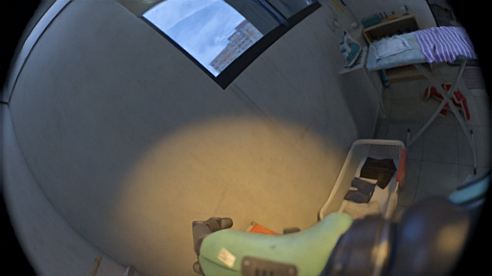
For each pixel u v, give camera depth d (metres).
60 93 0.263
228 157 0.568
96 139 0.365
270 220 0.663
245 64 0.605
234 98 0.567
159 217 0.467
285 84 0.661
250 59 0.613
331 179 0.838
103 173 0.379
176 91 0.480
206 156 0.535
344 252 0.052
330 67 0.809
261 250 0.085
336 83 0.833
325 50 0.794
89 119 0.347
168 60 0.458
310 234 0.080
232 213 0.584
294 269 0.065
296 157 0.703
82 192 0.331
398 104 1.052
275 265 0.072
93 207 0.350
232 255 0.090
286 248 0.079
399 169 0.485
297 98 0.692
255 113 0.605
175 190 0.493
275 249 0.082
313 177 0.763
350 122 0.910
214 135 0.544
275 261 0.074
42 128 0.217
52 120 0.251
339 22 0.915
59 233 0.183
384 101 1.247
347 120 0.891
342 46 0.641
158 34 0.428
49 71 0.200
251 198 0.615
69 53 0.250
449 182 0.302
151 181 0.457
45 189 0.216
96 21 0.284
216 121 0.544
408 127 0.852
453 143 0.344
